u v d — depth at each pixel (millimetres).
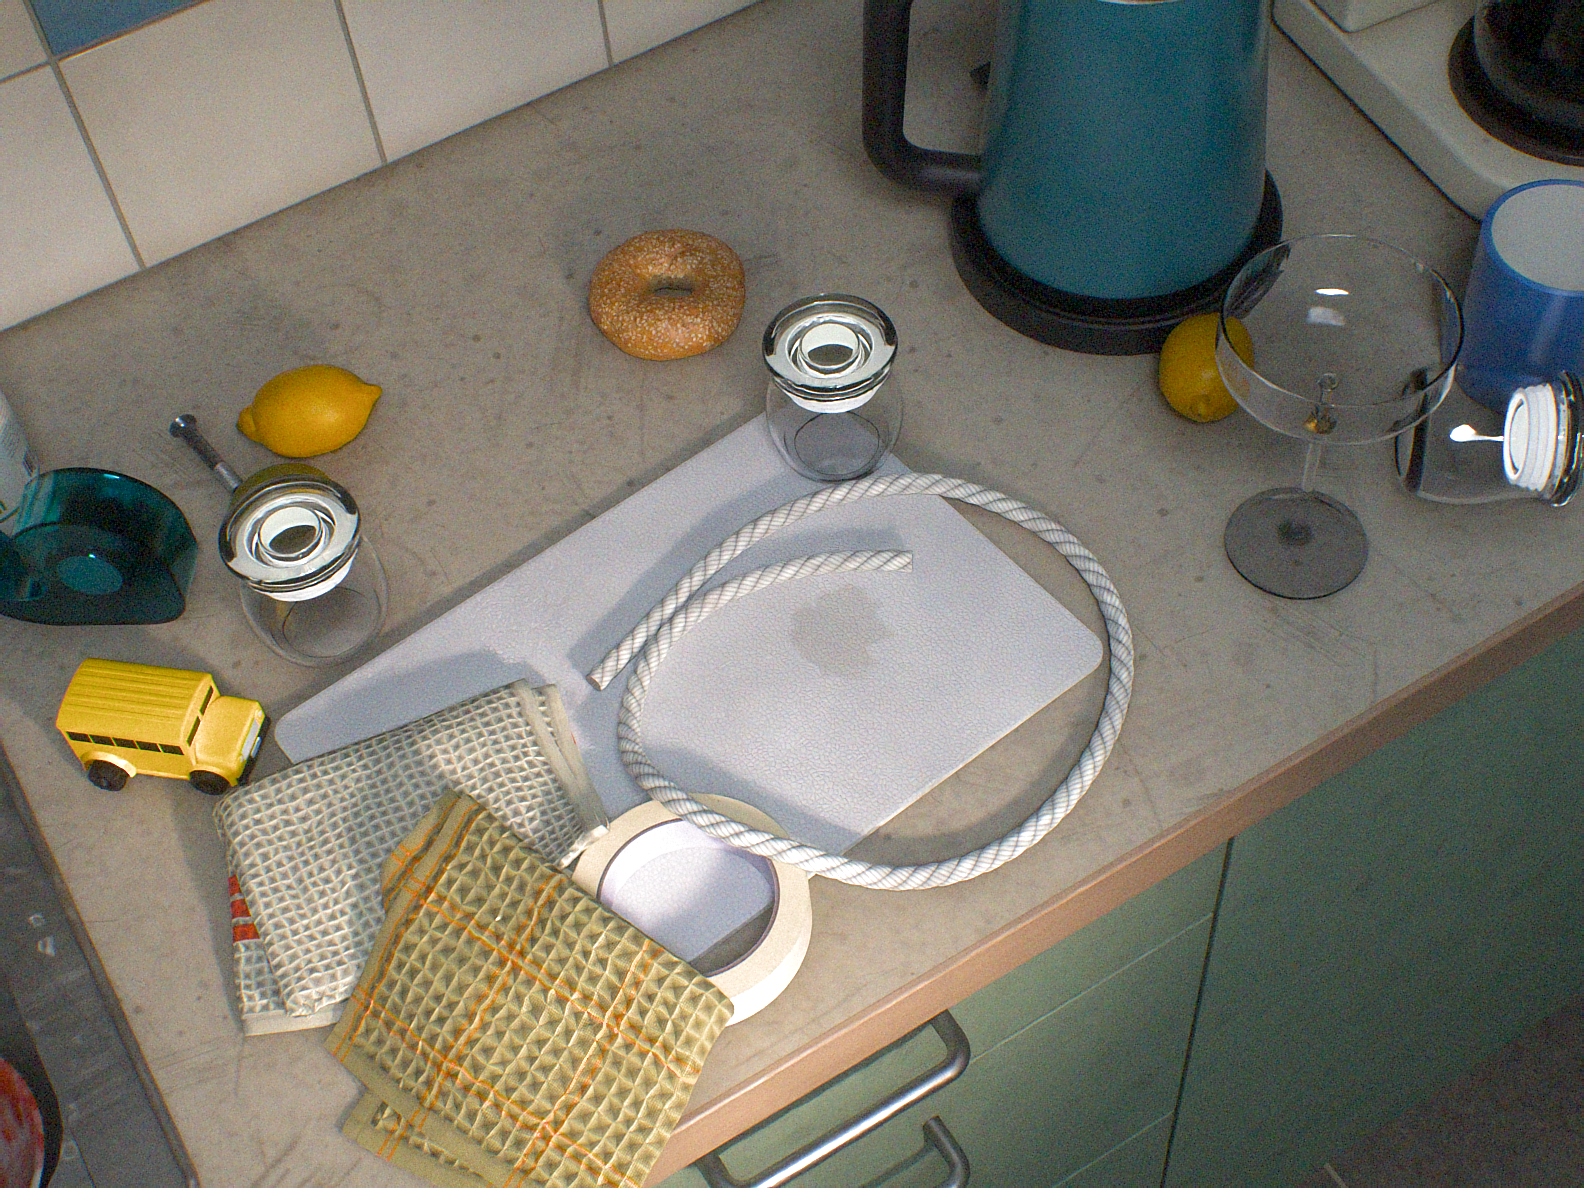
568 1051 885
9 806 1007
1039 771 987
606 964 881
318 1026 928
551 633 1045
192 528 1105
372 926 938
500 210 1235
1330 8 1218
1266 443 1096
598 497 1101
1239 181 1092
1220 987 1242
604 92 1292
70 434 1149
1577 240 1087
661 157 1254
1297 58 1273
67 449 1143
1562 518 1056
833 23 1318
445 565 1080
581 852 970
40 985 949
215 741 992
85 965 954
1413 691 1001
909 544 1065
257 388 1161
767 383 1142
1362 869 1233
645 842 951
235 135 1189
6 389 1172
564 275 1200
